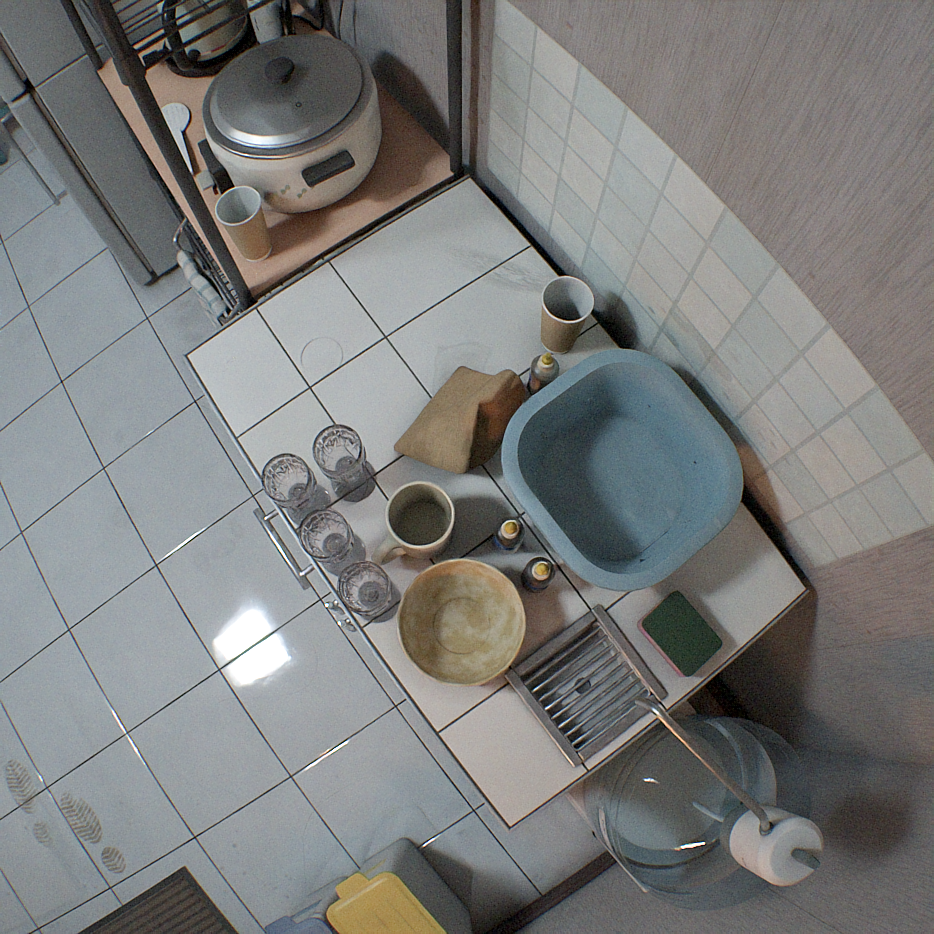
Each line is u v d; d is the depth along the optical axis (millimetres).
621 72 695
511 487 887
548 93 835
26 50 1098
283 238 1107
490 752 919
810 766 1291
